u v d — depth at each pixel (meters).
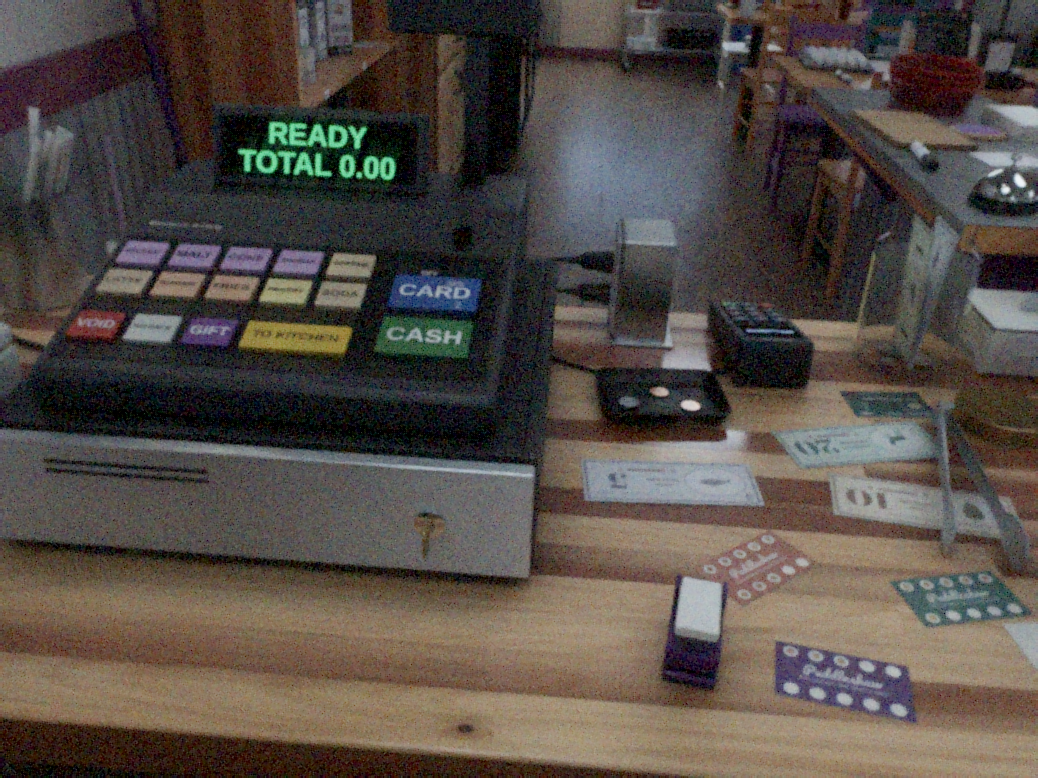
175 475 0.661
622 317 1.059
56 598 0.664
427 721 0.579
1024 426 0.898
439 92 3.843
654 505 0.792
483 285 0.753
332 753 0.567
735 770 0.555
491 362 0.685
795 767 0.558
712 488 0.816
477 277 0.760
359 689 0.600
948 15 3.822
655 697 0.603
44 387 0.676
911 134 1.510
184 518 0.679
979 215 1.164
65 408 0.688
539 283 0.941
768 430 0.911
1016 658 0.646
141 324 0.700
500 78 4.860
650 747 0.568
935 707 0.604
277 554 0.689
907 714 0.597
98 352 0.684
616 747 0.567
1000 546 0.759
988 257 1.265
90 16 2.032
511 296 0.757
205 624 0.647
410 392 0.661
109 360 0.679
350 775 0.575
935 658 0.644
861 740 0.578
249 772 0.581
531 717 0.585
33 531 0.696
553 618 0.665
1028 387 1.014
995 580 0.720
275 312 0.722
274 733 0.567
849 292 2.177
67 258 1.090
